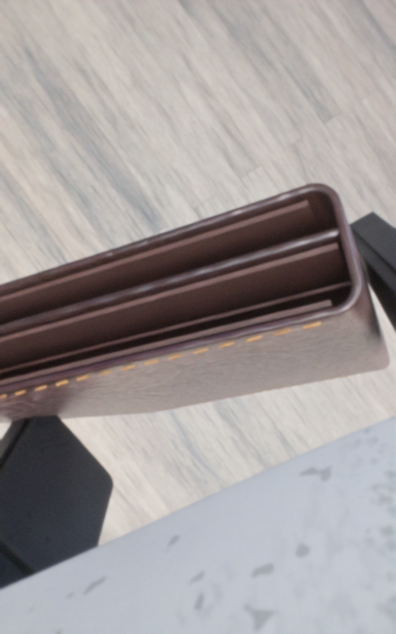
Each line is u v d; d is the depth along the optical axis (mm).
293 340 70
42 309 85
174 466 368
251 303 79
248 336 61
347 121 463
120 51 408
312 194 61
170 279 65
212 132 420
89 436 355
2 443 110
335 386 417
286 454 395
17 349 83
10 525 94
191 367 78
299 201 62
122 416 363
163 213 397
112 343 87
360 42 482
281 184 432
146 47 415
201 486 372
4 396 75
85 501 117
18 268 358
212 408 384
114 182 389
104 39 405
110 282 77
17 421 117
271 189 428
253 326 60
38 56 387
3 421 115
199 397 150
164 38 421
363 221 97
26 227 364
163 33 422
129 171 394
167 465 367
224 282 65
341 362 115
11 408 92
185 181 406
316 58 464
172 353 64
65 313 71
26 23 388
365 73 478
